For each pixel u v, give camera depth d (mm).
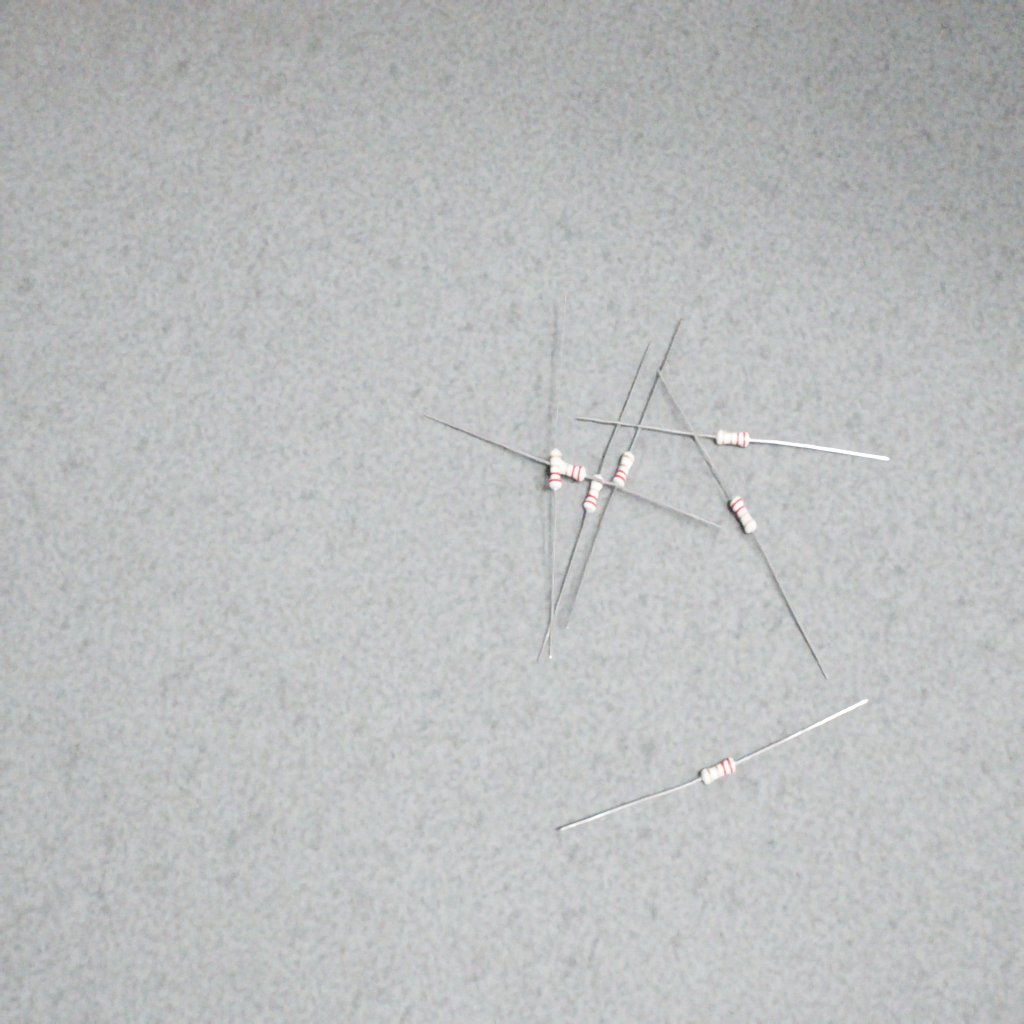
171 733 371
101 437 393
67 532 386
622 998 354
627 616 380
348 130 420
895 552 386
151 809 366
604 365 400
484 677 376
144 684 375
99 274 407
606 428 395
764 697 375
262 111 422
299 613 380
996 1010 354
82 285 406
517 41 429
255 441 393
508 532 387
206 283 406
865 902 361
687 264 409
